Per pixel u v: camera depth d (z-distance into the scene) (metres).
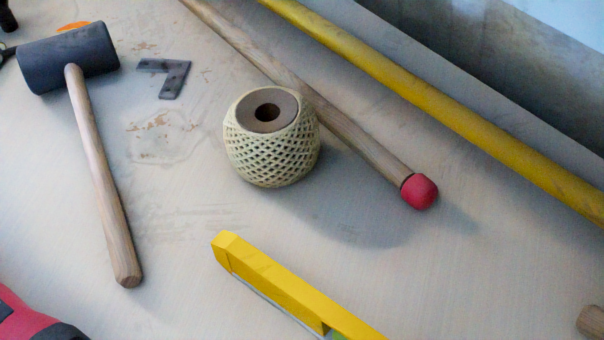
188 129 0.730
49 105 0.778
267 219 0.643
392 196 0.645
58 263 0.636
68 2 0.905
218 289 0.600
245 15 0.846
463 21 0.786
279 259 0.613
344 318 0.523
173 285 0.608
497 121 0.691
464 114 0.662
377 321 0.565
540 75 0.734
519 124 0.685
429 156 0.671
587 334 0.527
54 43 0.758
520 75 0.759
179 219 0.654
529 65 0.739
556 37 0.689
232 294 0.595
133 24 0.859
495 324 0.552
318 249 0.616
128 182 0.691
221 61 0.795
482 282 0.577
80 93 0.731
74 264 0.634
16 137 0.750
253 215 0.648
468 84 0.729
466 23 0.784
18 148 0.739
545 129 0.677
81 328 0.590
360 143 0.660
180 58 0.807
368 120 0.711
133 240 0.644
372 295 0.580
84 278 0.622
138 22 0.860
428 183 0.614
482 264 0.588
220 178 0.682
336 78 0.756
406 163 0.669
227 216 0.650
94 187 0.658
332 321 0.522
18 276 0.632
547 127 0.679
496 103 0.707
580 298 0.559
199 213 0.656
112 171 0.703
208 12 0.817
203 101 0.755
